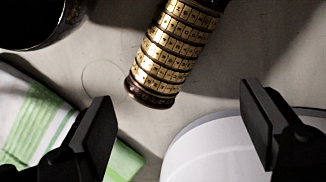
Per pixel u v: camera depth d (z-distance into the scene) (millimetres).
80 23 186
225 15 212
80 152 89
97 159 96
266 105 89
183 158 221
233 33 217
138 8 227
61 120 283
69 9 161
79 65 267
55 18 226
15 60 284
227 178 172
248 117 105
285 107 93
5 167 81
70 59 266
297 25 202
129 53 247
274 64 219
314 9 195
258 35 213
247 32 214
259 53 218
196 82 244
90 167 92
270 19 205
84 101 285
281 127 80
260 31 211
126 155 284
